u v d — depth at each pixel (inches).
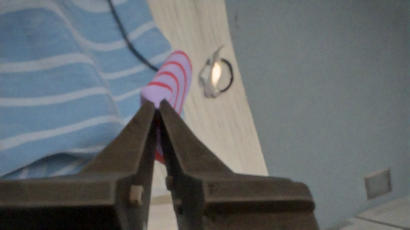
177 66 6.02
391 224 50.33
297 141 53.66
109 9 14.15
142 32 14.07
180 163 3.00
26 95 11.44
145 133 3.34
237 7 45.86
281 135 52.78
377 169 58.42
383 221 52.15
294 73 50.00
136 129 3.38
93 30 13.88
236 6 45.81
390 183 59.73
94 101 12.02
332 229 56.98
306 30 48.60
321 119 53.26
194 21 14.99
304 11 47.91
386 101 54.59
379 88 53.64
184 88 6.55
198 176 2.39
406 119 56.33
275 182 2.22
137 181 2.93
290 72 49.83
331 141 54.88
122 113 14.45
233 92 16.29
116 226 2.21
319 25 48.84
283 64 49.24
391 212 54.64
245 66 48.21
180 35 15.02
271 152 53.37
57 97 11.68
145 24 14.10
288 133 52.91
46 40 11.36
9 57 11.46
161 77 5.03
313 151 54.80
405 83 54.30
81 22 13.48
